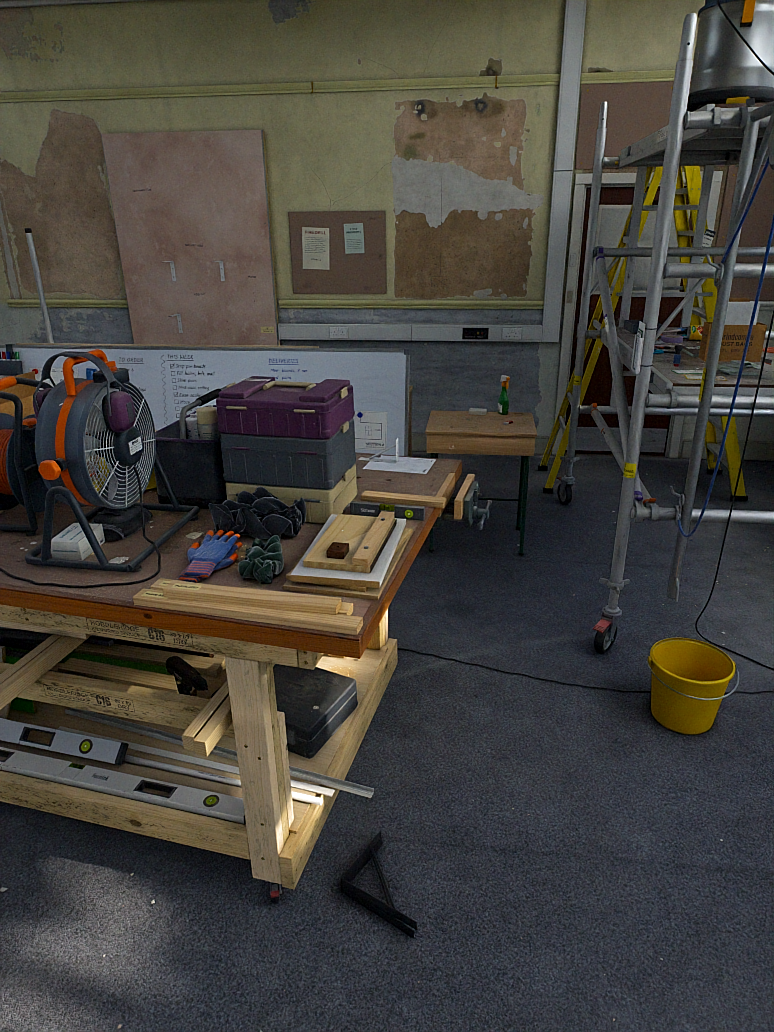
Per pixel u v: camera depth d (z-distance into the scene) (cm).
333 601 153.7
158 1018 166.7
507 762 244.7
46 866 206.6
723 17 257.5
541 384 548.3
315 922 189.2
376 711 271.0
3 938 185.8
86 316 570.0
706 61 266.2
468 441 371.0
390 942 183.8
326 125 493.9
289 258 533.0
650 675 290.9
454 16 459.6
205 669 257.6
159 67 491.8
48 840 215.4
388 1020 165.8
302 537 195.4
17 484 194.8
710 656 265.4
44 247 551.7
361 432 384.1
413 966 177.8
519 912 191.4
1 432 200.6
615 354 341.8
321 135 496.8
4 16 490.6
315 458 195.5
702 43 266.9
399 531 188.4
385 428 382.1
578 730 259.8
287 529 192.1
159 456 211.7
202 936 185.8
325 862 207.0
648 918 189.4
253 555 173.5
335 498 202.7
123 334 572.3
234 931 187.0
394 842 213.5
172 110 501.8
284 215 521.1
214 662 261.0
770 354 267.7
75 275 557.6
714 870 203.2
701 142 316.1
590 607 342.6
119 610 162.2
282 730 180.5
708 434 510.2
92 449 177.9
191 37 482.2
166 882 201.2
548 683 286.4
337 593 164.1
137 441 183.4
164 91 495.9
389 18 464.3
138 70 494.2
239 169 505.2
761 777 237.0
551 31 456.6
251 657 161.4
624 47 455.4
